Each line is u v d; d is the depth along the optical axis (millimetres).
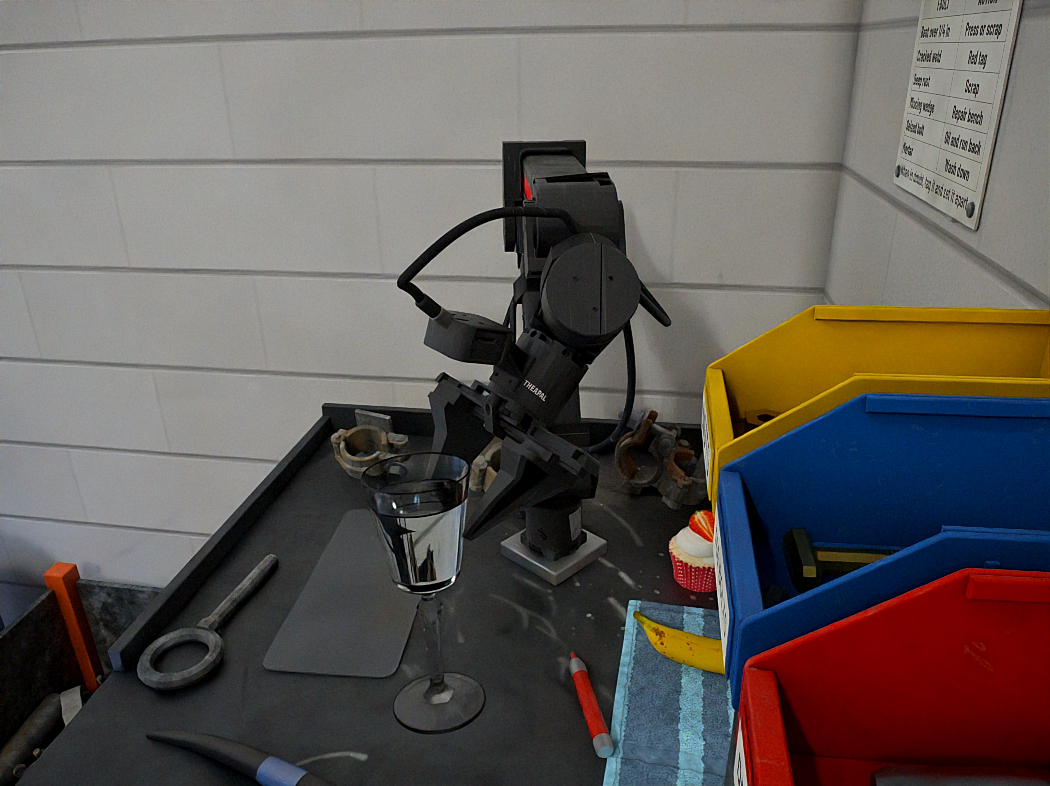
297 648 736
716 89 952
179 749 630
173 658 727
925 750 234
